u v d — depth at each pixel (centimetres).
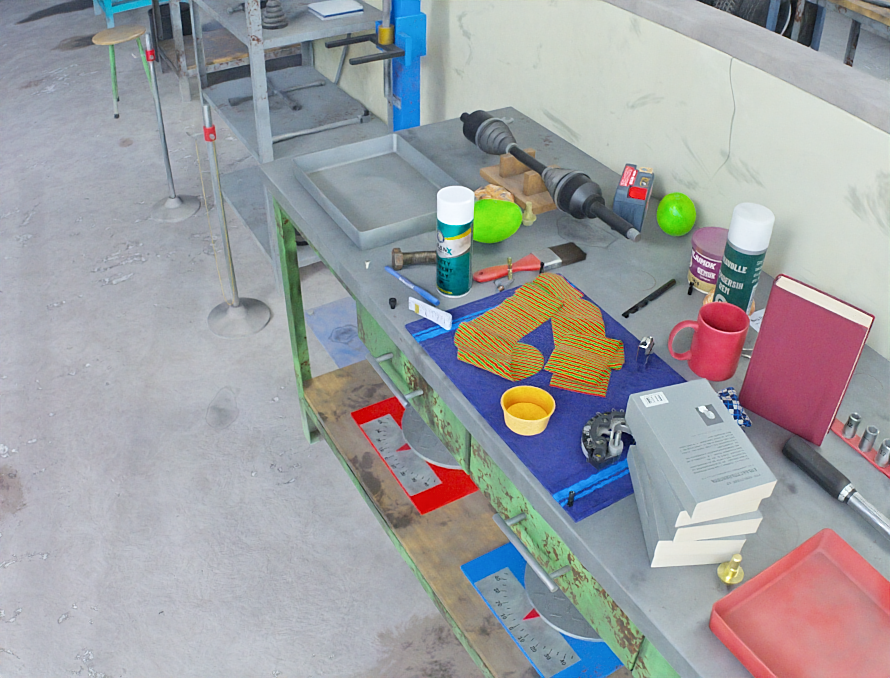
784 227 145.0
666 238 159.4
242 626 181.7
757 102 140.8
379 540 203.9
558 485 108.2
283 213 188.4
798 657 87.1
